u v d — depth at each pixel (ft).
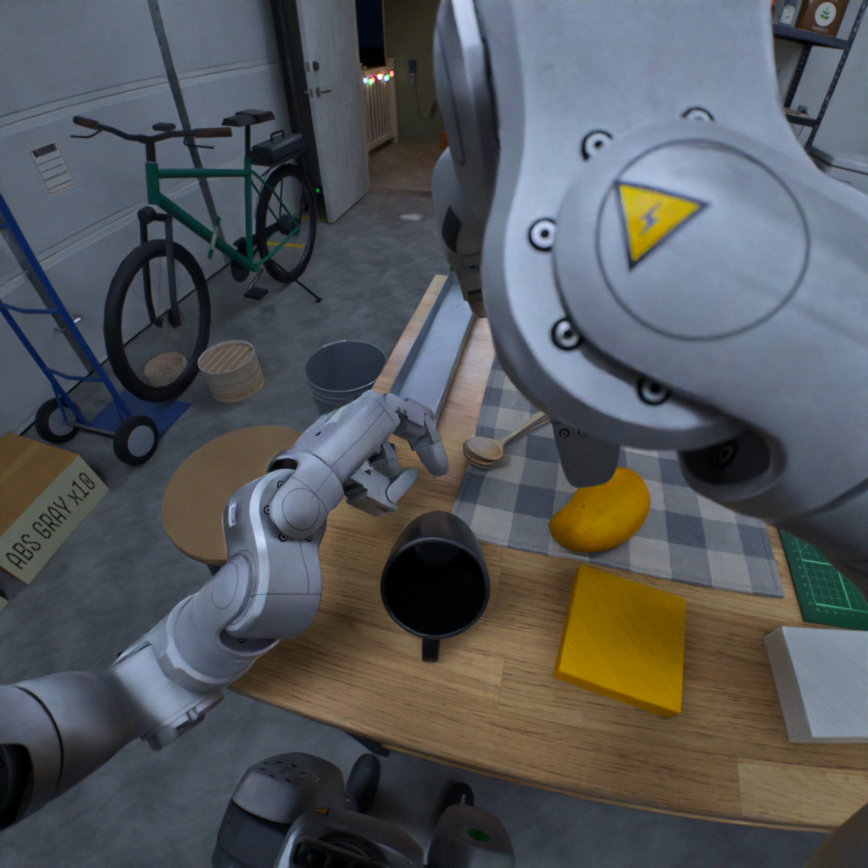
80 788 2.871
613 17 0.164
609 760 0.975
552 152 0.189
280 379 6.474
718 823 2.827
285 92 9.744
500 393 1.927
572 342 0.194
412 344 2.022
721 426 0.192
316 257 9.560
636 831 2.834
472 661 1.145
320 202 12.331
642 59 0.171
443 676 1.117
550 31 0.169
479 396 1.914
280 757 1.583
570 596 1.263
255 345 7.103
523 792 3.045
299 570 0.798
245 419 5.857
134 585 4.132
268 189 6.943
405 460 1.648
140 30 5.761
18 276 5.099
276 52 9.038
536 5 0.165
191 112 7.261
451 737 1.015
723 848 2.706
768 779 0.920
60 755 0.572
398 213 11.636
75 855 2.547
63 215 5.504
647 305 0.167
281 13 8.736
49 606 3.908
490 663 1.142
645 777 0.945
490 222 0.206
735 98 0.173
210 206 8.343
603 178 0.170
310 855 0.955
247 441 2.895
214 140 8.001
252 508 0.792
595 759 0.977
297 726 3.340
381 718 1.042
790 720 0.991
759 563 1.341
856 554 0.213
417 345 2.098
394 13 14.954
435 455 1.224
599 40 0.169
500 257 0.200
